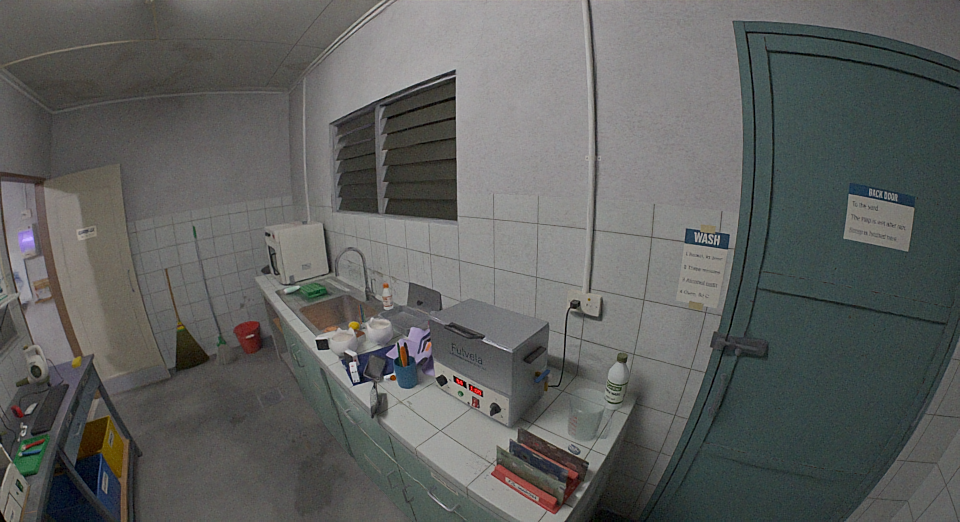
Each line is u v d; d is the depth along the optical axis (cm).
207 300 220.8
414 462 82.2
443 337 93.8
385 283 170.4
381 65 150.3
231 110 220.7
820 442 52.2
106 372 128.1
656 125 76.2
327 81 197.8
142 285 174.1
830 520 41.9
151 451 104.2
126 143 143.5
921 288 29.7
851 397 46.1
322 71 202.2
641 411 94.7
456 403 96.6
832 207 48.9
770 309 64.8
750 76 54.9
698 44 61.5
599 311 98.5
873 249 41.3
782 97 51.9
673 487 89.0
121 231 142.5
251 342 246.5
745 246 66.4
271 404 185.4
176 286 203.2
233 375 210.3
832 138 45.0
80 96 87.1
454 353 92.0
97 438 70.2
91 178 112.3
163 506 74.3
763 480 65.5
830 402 51.2
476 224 127.5
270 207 274.8
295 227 207.2
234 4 99.3
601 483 87.3
